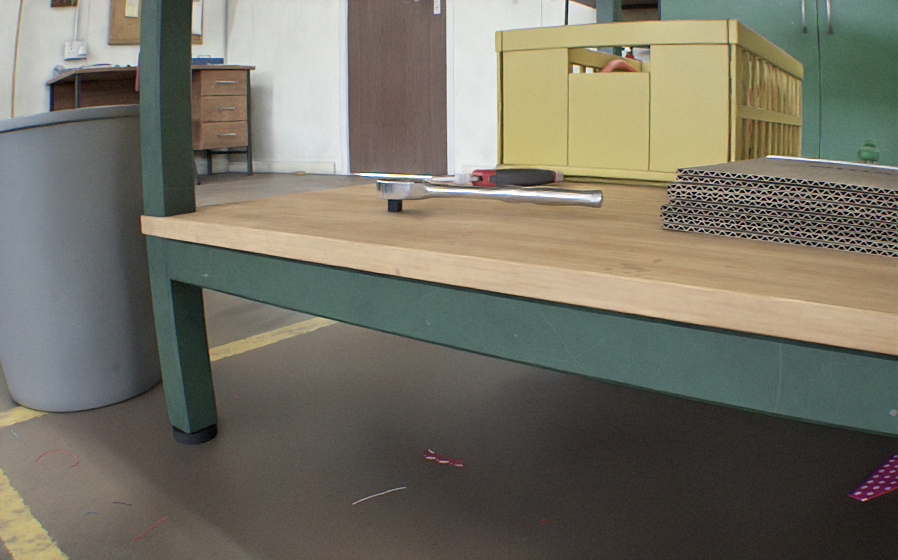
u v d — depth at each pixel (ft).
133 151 2.264
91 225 2.164
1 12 10.486
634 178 2.660
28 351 2.158
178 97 1.896
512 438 2.189
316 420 2.320
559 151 2.840
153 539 1.540
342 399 2.508
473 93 11.812
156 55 1.814
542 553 1.560
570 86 2.751
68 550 1.416
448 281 1.296
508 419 2.335
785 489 1.771
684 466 1.959
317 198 2.299
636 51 9.930
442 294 1.320
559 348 1.186
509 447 2.126
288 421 2.306
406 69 12.652
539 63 2.814
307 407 2.429
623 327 1.106
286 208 2.035
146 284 2.458
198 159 15.689
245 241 1.660
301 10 13.991
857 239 1.289
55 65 12.107
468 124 11.996
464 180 2.568
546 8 10.663
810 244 1.355
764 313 0.955
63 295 2.149
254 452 2.066
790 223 1.377
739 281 1.045
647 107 2.575
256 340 3.197
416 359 2.947
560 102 2.793
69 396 2.244
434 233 1.523
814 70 6.719
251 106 15.519
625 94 2.618
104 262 2.235
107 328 2.294
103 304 2.264
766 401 0.980
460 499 1.818
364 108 13.454
